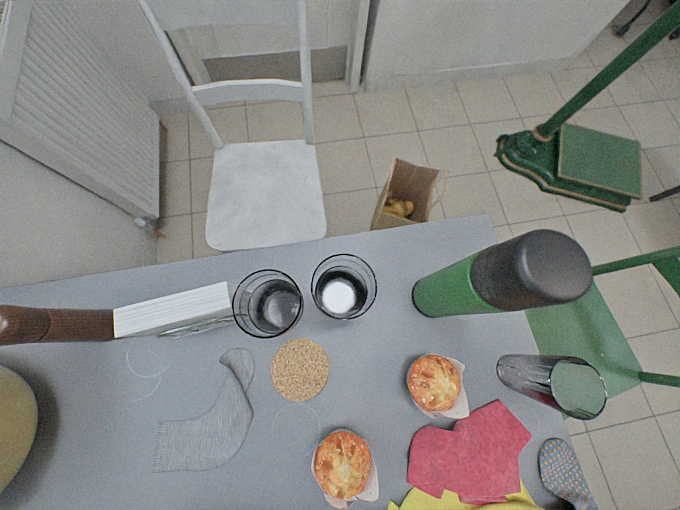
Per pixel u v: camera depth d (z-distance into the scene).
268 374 0.425
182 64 1.299
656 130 1.529
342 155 1.407
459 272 0.302
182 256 1.225
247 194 0.829
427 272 0.481
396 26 1.213
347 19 1.243
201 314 0.324
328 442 0.348
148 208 1.074
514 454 0.386
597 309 0.767
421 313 0.456
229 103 1.474
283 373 0.420
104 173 0.868
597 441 1.075
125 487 0.377
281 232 0.798
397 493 0.387
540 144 1.303
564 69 1.625
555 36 1.405
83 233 0.857
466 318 0.460
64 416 0.399
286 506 0.378
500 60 1.489
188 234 1.256
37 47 0.696
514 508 0.356
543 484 0.396
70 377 0.413
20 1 0.669
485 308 0.281
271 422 0.406
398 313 0.459
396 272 0.479
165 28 0.574
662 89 1.619
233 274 0.467
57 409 0.401
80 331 0.361
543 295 0.208
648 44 0.852
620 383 0.713
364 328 0.450
